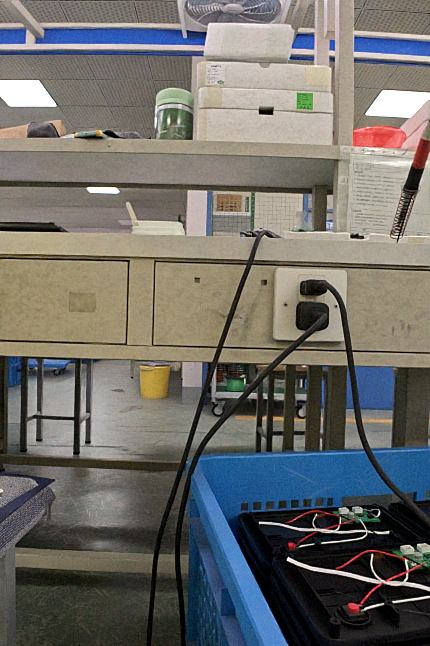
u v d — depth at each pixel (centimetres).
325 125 113.1
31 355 53.9
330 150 112.4
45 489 43.7
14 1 176.3
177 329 54.0
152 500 161.0
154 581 52.4
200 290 53.9
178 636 89.8
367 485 56.7
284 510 53.7
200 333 54.0
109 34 209.7
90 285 53.9
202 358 54.0
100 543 127.9
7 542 34.8
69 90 483.7
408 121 125.0
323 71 112.9
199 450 45.9
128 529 137.5
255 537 47.9
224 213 355.2
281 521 52.0
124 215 1077.1
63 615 94.8
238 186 143.5
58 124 124.2
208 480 52.6
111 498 161.4
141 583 108.6
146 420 291.6
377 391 350.5
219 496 53.1
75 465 160.8
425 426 69.7
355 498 167.4
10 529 35.8
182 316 54.0
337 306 52.9
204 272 53.9
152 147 112.3
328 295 53.1
